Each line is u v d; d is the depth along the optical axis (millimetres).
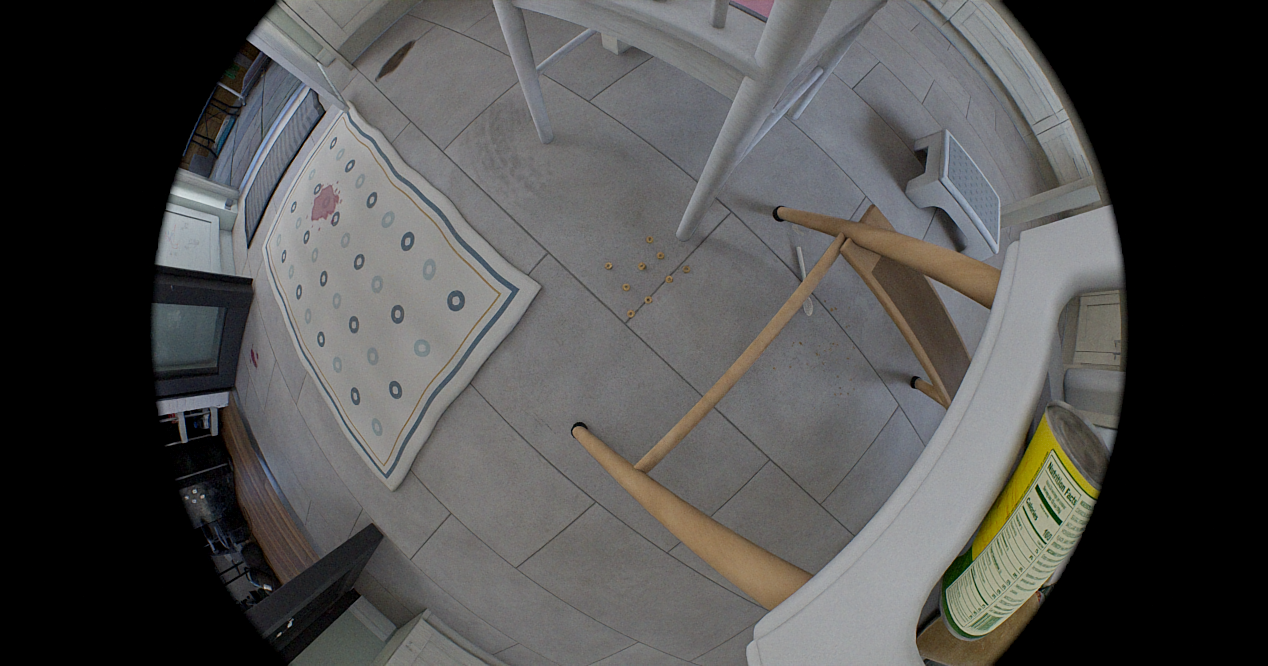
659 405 651
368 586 647
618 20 240
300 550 646
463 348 642
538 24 658
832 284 652
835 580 110
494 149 655
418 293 647
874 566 96
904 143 656
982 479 74
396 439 642
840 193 654
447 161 655
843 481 649
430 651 481
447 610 647
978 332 652
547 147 655
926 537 83
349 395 645
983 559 57
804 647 84
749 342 652
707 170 391
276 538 646
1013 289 105
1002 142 657
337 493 649
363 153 648
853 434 651
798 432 651
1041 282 80
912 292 366
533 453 650
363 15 467
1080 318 485
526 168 655
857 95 656
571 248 654
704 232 654
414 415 641
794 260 653
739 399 651
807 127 655
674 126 655
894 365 651
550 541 650
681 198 654
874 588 85
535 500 650
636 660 646
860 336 652
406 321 646
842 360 652
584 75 656
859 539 120
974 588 52
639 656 647
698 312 652
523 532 649
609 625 647
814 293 652
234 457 648
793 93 446
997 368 98
